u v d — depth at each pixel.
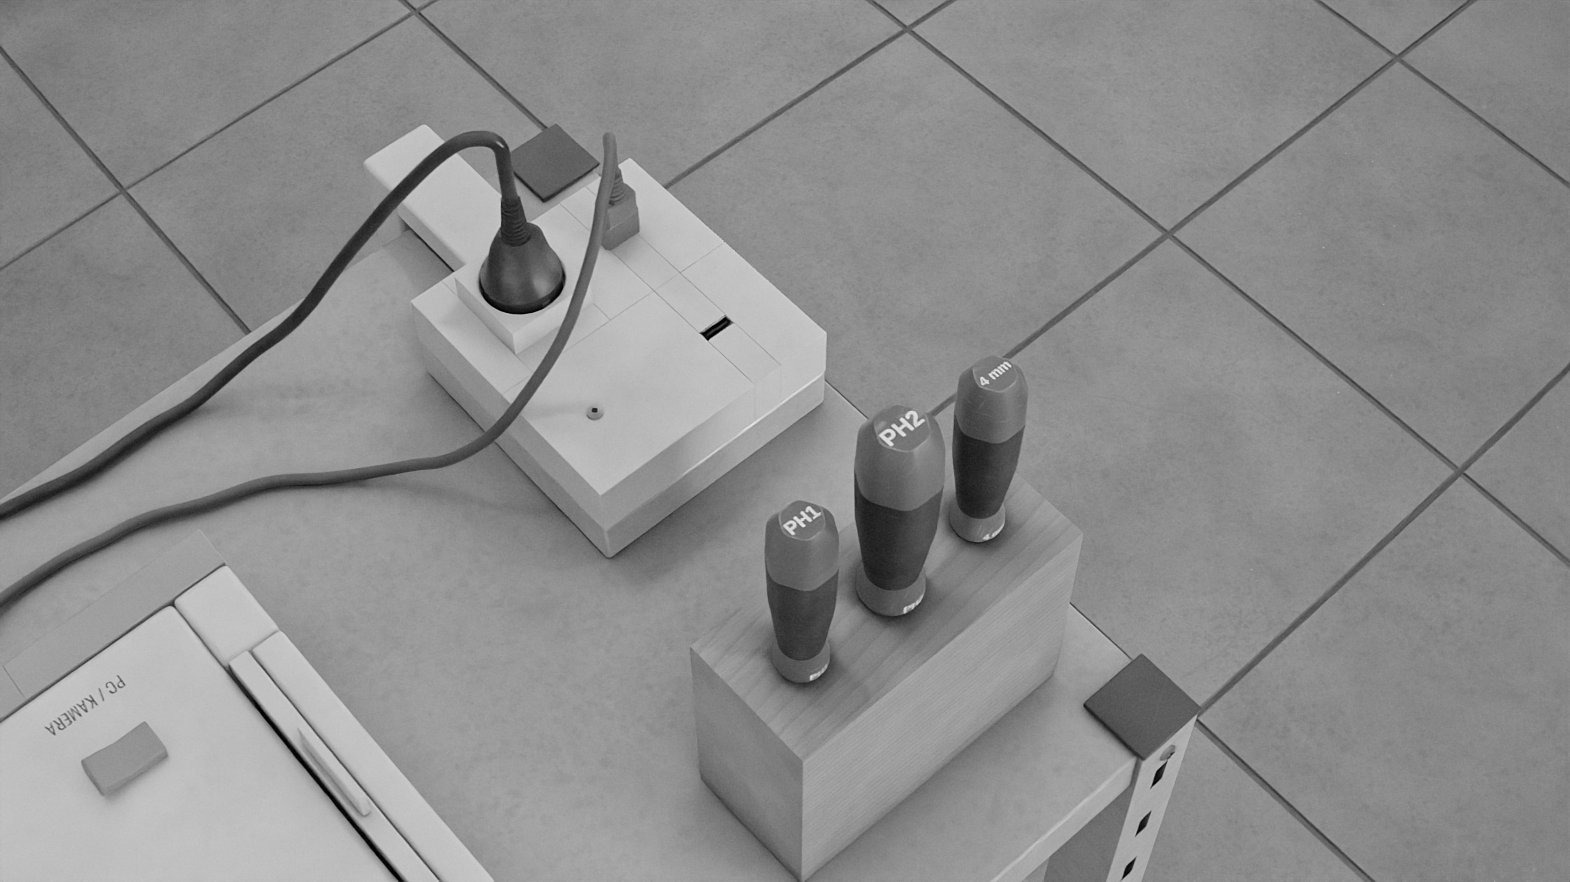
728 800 0.904
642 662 0.952
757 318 0.994
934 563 0.850
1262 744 1.614
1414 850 1.562
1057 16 2.054
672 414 0.964
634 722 0.935
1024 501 0.866
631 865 0.897
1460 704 1.631
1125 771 0.926
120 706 0.829
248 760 0.816
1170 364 1.818
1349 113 1.983
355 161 1.954
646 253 1.016
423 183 1.085
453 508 0.998
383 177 1.088
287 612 0.967
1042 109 1.985
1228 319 1.845
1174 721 0.930
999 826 0.906
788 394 1.001
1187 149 1.957
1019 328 1.840
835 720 0.811
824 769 0.822
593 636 0.960
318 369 1.044
